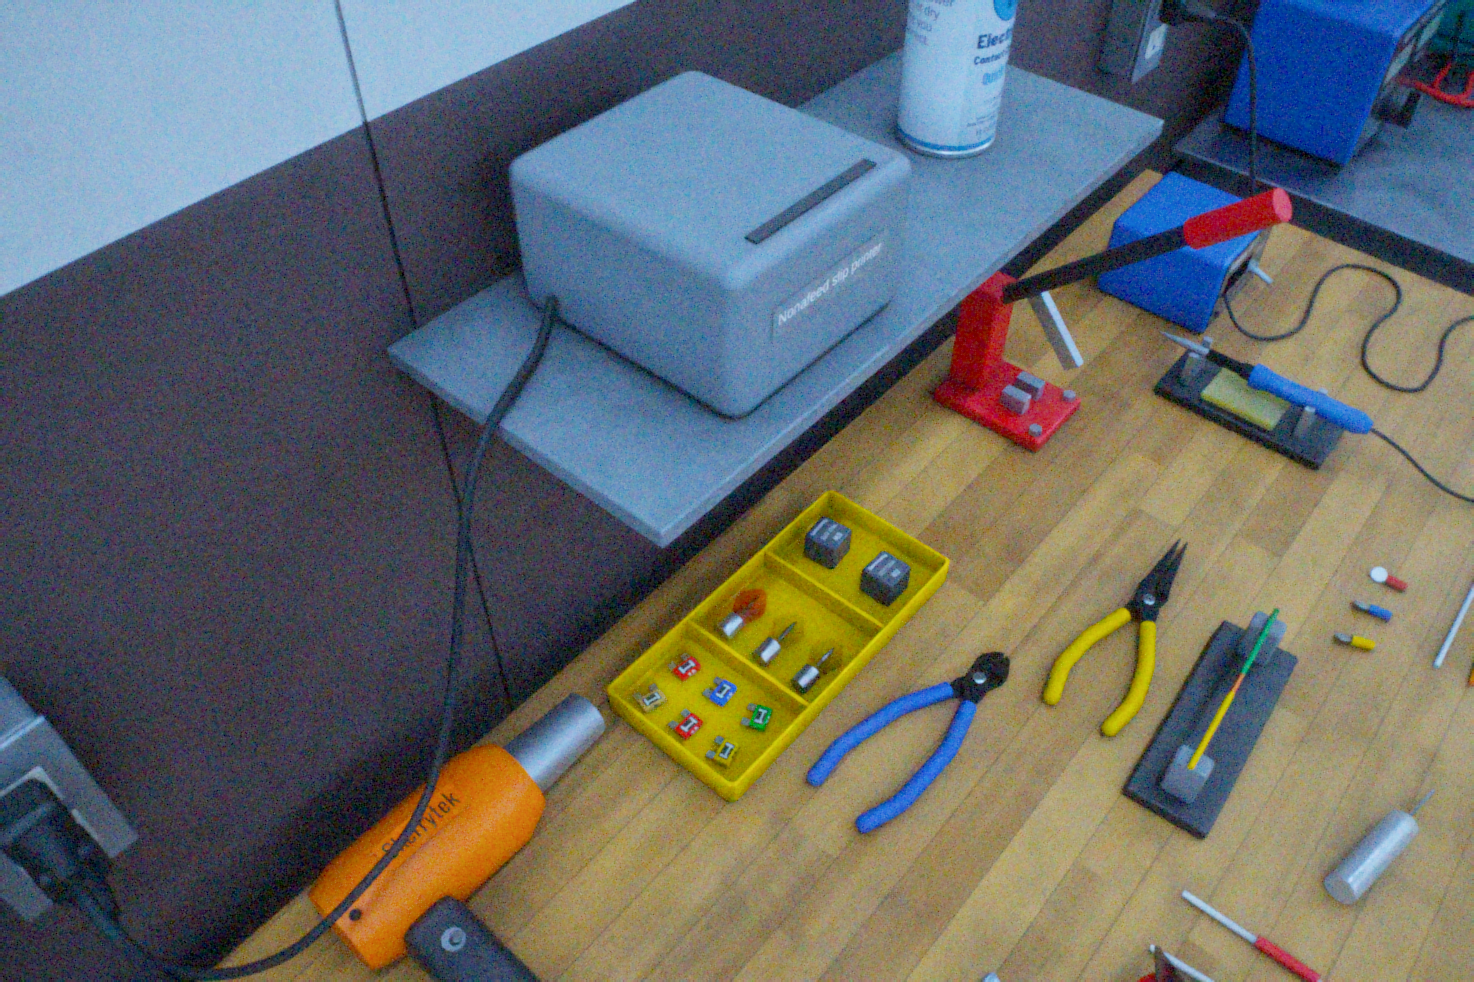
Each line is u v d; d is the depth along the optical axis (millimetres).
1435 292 1168
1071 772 778
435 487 675
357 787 758
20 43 387
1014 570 904
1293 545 923
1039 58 1031
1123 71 1132
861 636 855
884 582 857
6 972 589
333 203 523
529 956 689
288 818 716
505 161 593
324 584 641
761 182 535
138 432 501
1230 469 984
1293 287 1171
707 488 521
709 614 865
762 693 819
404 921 650
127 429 496
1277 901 712
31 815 476
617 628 863
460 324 605
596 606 889
